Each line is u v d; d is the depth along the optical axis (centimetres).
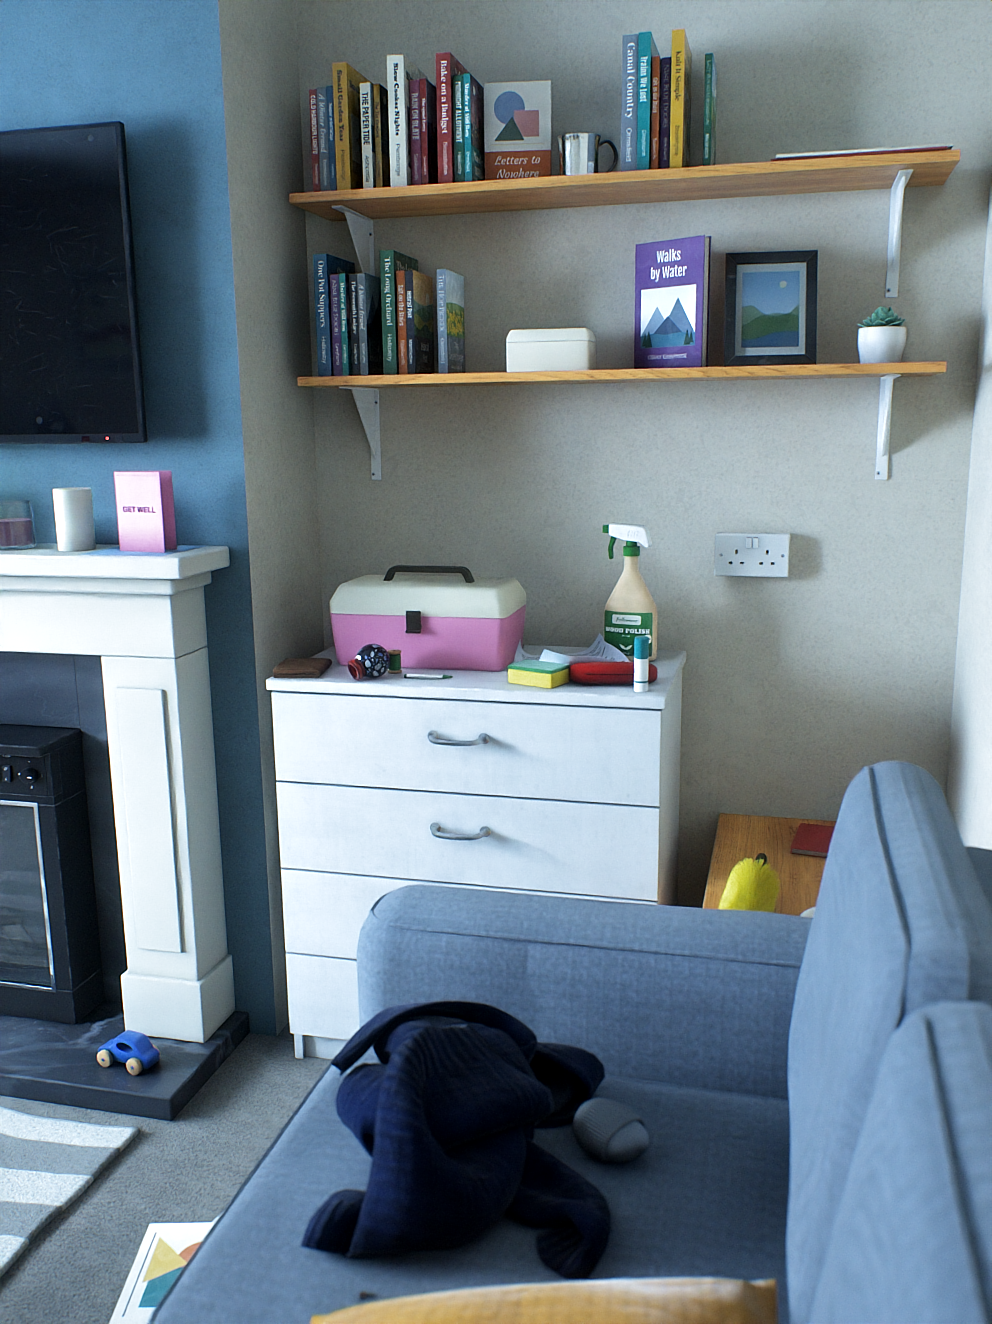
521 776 208.7
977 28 205.0
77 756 237.0
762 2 212.6
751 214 220.5
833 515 228.0
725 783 244.6
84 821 240.3
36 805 230.9
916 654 229.5
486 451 242.7
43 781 229.5
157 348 218.9
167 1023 233.2
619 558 240.4
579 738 204.5
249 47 214.8
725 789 244.8
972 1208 57.8
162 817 224.1
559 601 245.5
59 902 234.6
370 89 216.9
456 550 248.8
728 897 180.3
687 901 252.1
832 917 112.2
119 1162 203.1
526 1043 138.4
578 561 242.7
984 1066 69.2
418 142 217.7
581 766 205.4
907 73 209.1
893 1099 71.1
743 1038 146.9
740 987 146.2
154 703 219.3
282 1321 109.3
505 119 219.0
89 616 219.7
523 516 243.6
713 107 207.7
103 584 214.6
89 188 207.8
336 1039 233.7
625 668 206.2
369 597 223.2
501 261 233.9
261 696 230.6
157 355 219.2
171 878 226.5
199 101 207.1
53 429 219.6
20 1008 242.7
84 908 241.5
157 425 222.2
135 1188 196.2
